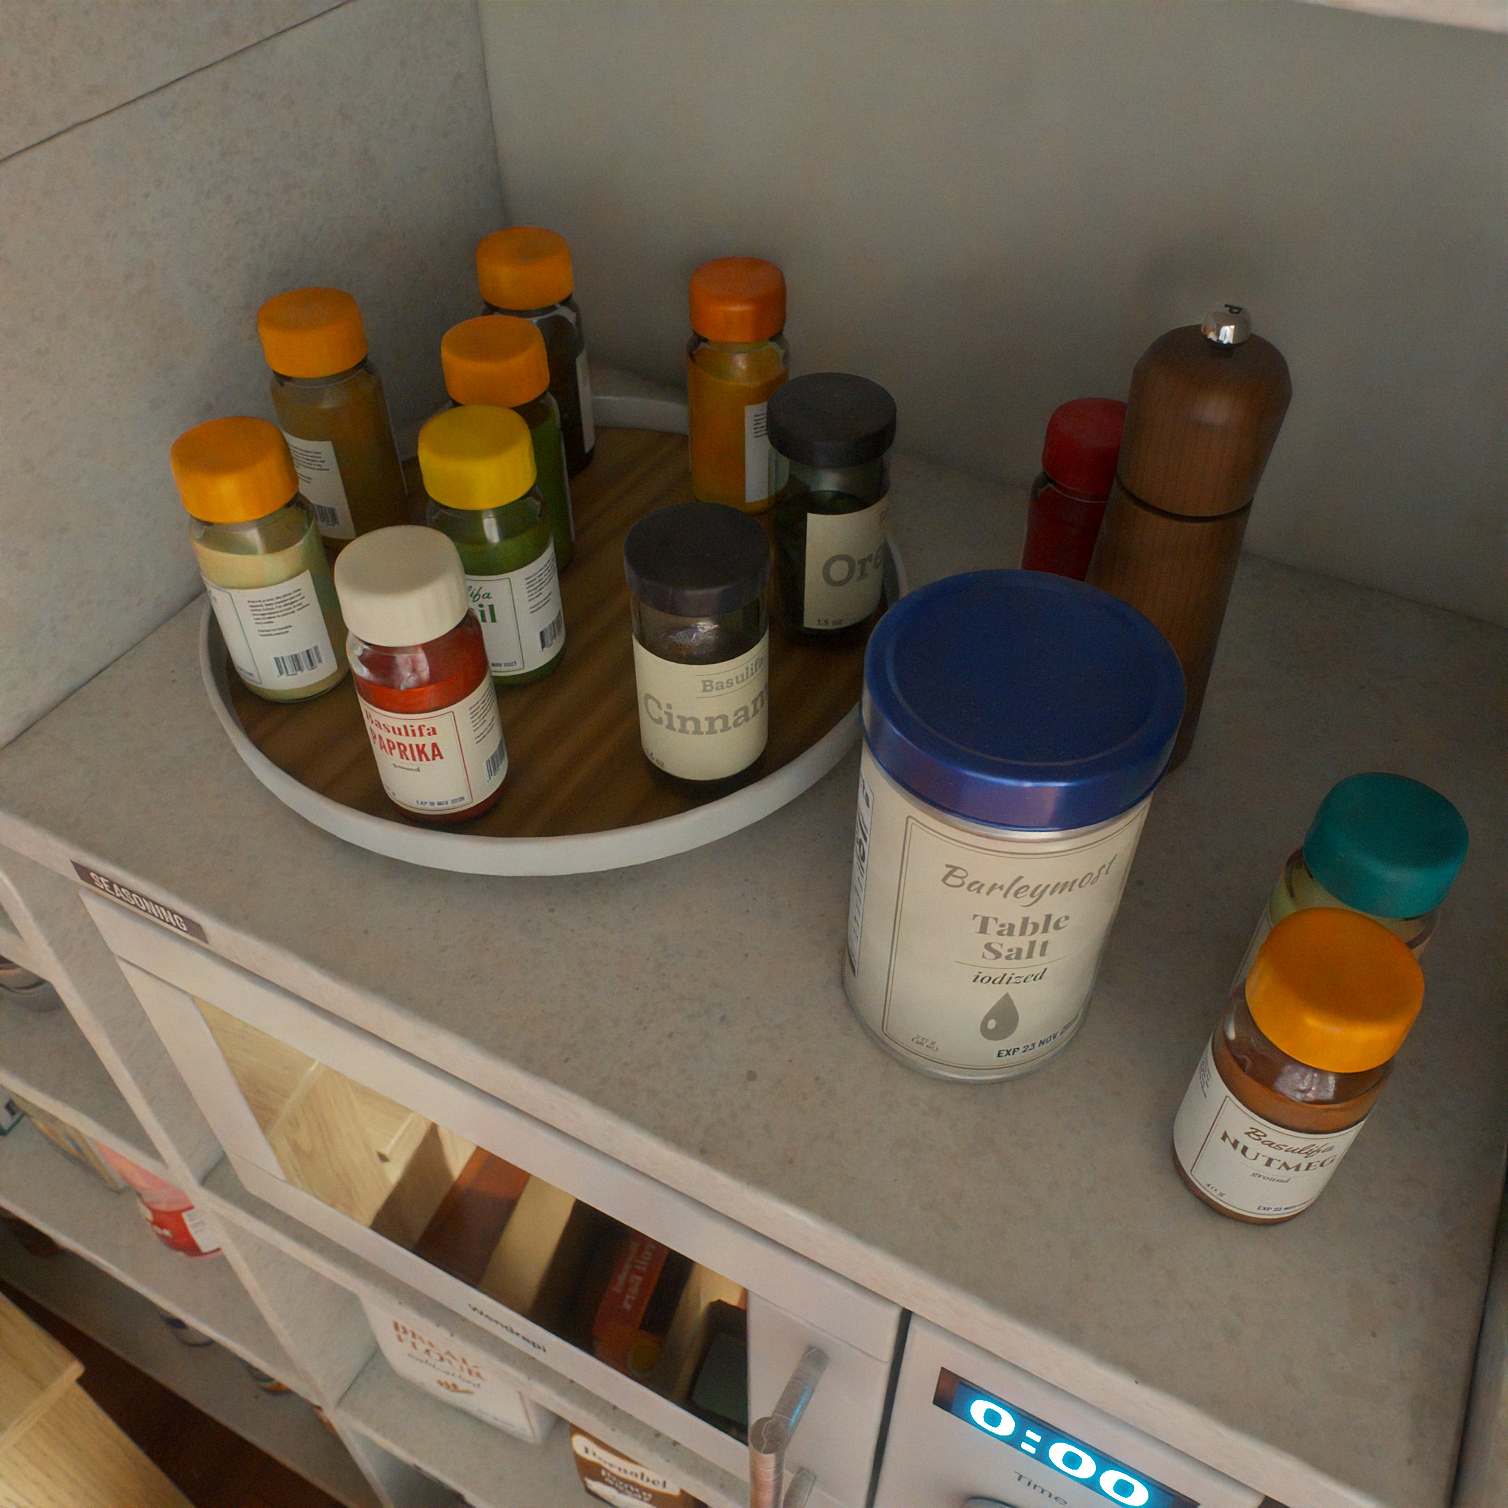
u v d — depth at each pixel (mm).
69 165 479
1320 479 585
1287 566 614
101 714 549
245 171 547
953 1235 399
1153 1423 379
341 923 477
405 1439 983
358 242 615
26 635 530
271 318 522
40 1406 1025
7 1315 1065
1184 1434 375
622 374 727
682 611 424
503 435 467
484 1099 487
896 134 577
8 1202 1108
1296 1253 395
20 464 502
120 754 534
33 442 504
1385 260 517
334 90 573
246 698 525
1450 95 474
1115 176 545
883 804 372
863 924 417
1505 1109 427
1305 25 481
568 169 667
